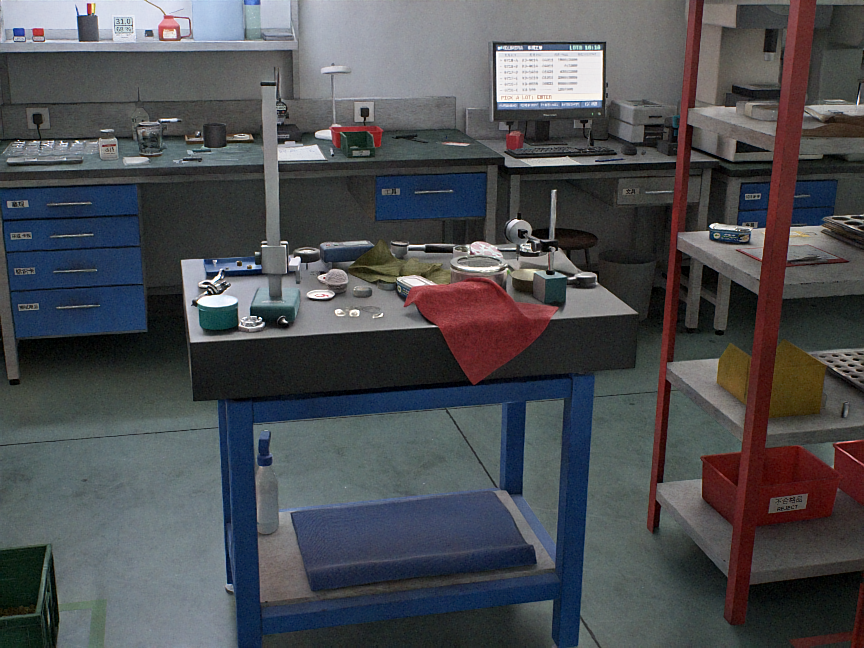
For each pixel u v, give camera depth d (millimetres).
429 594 2476
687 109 2792
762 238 2877
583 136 5109
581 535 2502
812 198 4710
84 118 4582
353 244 2596
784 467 3121
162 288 4859
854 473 3051
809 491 2924
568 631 2575
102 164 4059
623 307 2337
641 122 4825
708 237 2880
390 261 2638
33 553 2626
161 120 4358
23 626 2357
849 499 3075
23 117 4526
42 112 4528
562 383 2377
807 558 2772
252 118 4739
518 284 2436
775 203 2417
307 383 2178
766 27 4564
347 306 2320
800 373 2667
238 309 2292
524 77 4795
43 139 4563
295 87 4753
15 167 3984
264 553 2611
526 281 2423
